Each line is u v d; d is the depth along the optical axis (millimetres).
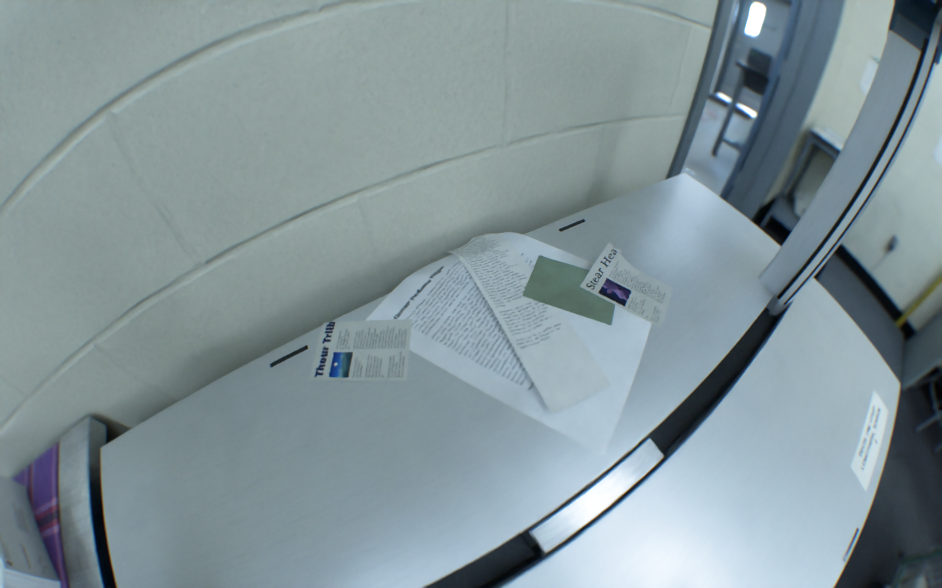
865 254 1345
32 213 110
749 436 259
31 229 116
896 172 887
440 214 440
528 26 289
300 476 253
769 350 316
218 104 196
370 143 314
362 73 253
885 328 1119
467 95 328
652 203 484
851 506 183
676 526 219
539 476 256
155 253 241
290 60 207
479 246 429
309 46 207
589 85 394
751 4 2493
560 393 299
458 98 325
